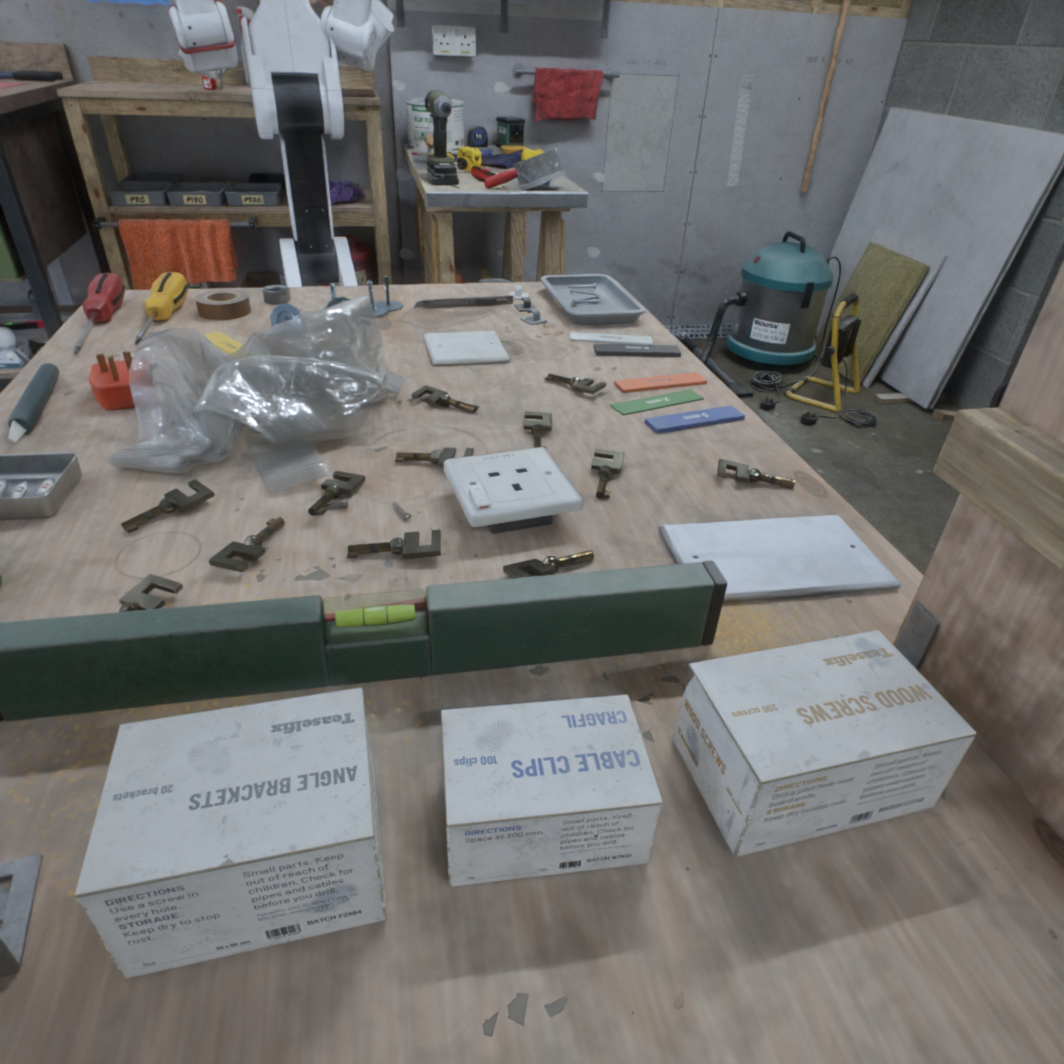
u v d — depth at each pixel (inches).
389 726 15.08
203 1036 10.38
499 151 102.39
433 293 39.36
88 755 14.18
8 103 76.56
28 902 11.72
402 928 11.73
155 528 20.47
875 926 12.08
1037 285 93.35
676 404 28.78
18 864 12.23
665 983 11.22
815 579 19.37
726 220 122.14
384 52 101.37
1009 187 93.13
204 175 105.09
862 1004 11.09
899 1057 10.53
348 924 11.60
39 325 100.47
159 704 15.25
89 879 9.77
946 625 15.95
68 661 14.17
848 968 11.51
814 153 116.69
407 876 12.45
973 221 98.10
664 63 106.82
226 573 18.96
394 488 22.77
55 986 10.82
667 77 107.94
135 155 101.95
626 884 12.50
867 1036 10.74
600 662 16.87
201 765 11.32
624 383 29.96
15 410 24.49
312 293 38.47
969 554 15.14
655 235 121.00
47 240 89.50
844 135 118.34
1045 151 88.66
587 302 38.47
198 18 66.20
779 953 11.66
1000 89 96.13
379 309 36.17
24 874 12.09
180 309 35.54
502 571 19.53
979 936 12.02
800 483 24.10
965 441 13.74
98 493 21.82
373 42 73.61
